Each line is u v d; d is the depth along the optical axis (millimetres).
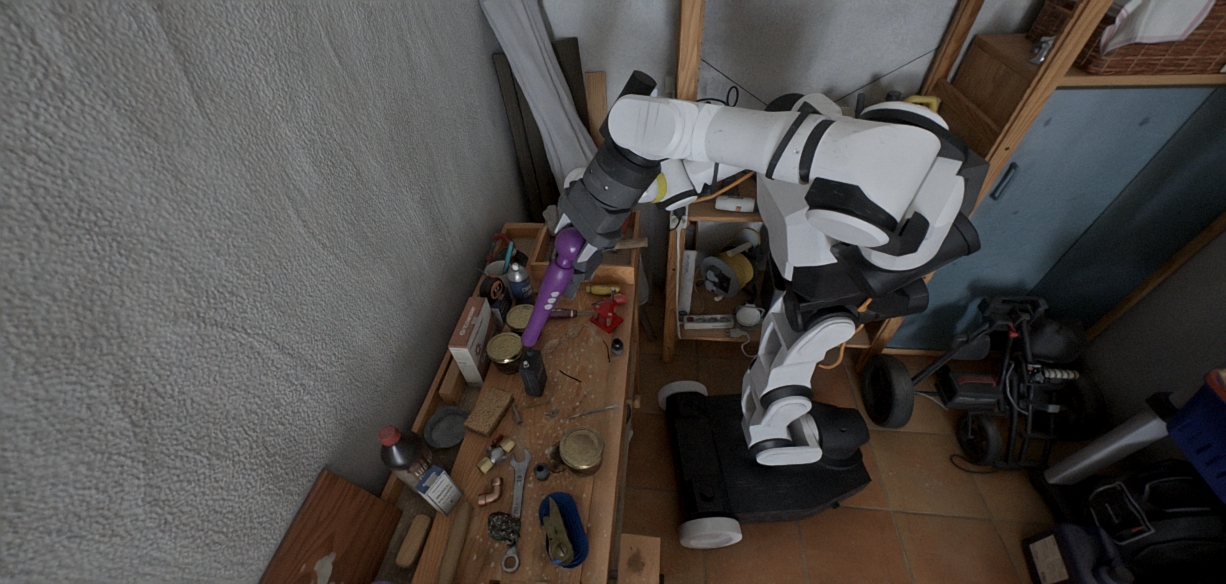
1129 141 1302
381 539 893
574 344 1198
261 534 690
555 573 819
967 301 1821
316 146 771
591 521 880
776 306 1187
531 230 1594
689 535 1459
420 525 903
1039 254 1619
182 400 571
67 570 462
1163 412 1231
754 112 481
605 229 671
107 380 490
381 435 826
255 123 658
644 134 531
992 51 1391
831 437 1500
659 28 1576
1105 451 1400
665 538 1603
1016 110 1165
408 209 1058
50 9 433
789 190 800
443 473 838
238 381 645
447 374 1135
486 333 1153
